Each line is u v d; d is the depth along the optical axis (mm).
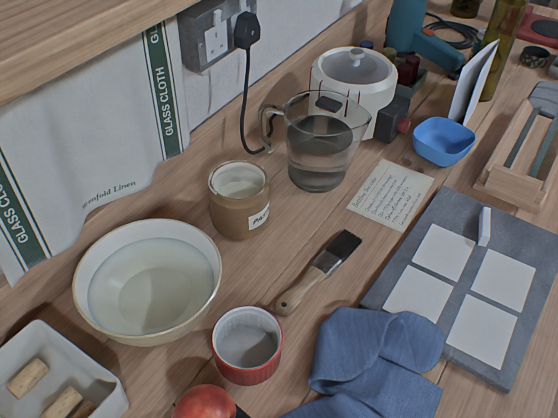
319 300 713
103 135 593
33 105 485
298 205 847
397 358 631
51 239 573
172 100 662
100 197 641
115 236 704
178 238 728
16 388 589
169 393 614
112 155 618
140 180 661
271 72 989
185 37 726
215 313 695
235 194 797
